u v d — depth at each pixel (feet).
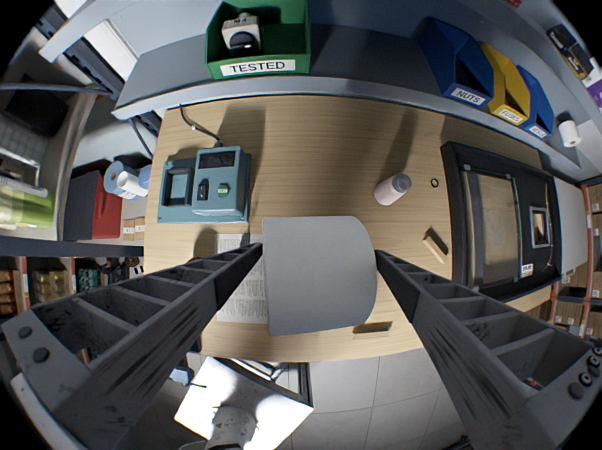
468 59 0.835
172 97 0.886
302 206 1.615
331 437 4.048
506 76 0.836
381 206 1.631
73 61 0.548
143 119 1.585
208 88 0.881
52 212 0.786
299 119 1.685
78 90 0.702
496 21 0.292
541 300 1.588
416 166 1.675
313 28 0.923
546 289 1.604
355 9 0.793
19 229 0.772
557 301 2.837
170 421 3.917
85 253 0.989
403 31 0.899
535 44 0.264
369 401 4.196
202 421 1.717
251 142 1.655
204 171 1.359
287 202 1.615
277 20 0.880
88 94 0.902
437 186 1.664
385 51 0.918
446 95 0.887
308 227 0.406
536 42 0.251
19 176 0.787
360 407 4.173
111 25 0.537
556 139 0.956
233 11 0.765
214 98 1.713
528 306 1.578
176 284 0.195
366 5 0.750
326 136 1.675
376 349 1.522
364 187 1.641
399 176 1.286
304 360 1.503
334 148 1.666
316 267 0.359
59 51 0.242
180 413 1.714
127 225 2.819
